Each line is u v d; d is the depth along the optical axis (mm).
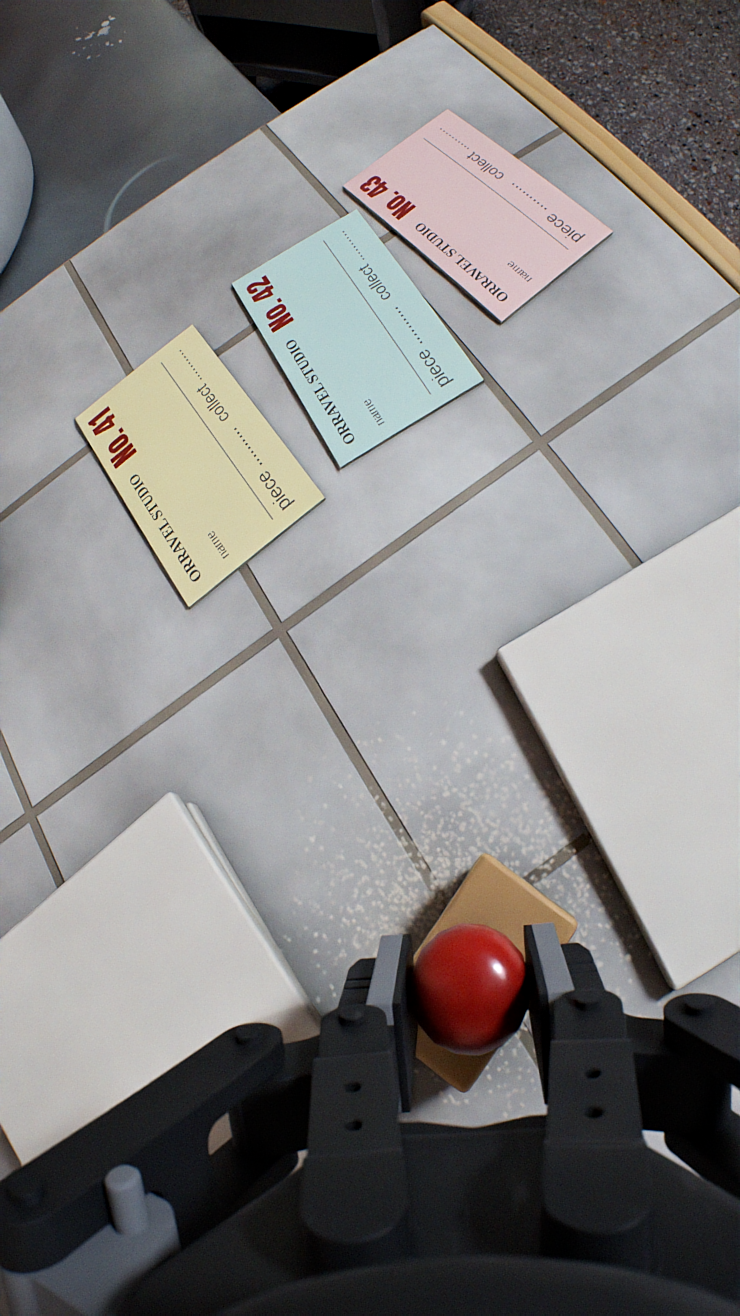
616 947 202
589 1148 82
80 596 261
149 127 464
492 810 218
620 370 246
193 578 253
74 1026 209
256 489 257
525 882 193
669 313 249
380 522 248
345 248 278
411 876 218
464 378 254
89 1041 208
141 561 260
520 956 154
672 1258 73
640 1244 69
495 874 194
